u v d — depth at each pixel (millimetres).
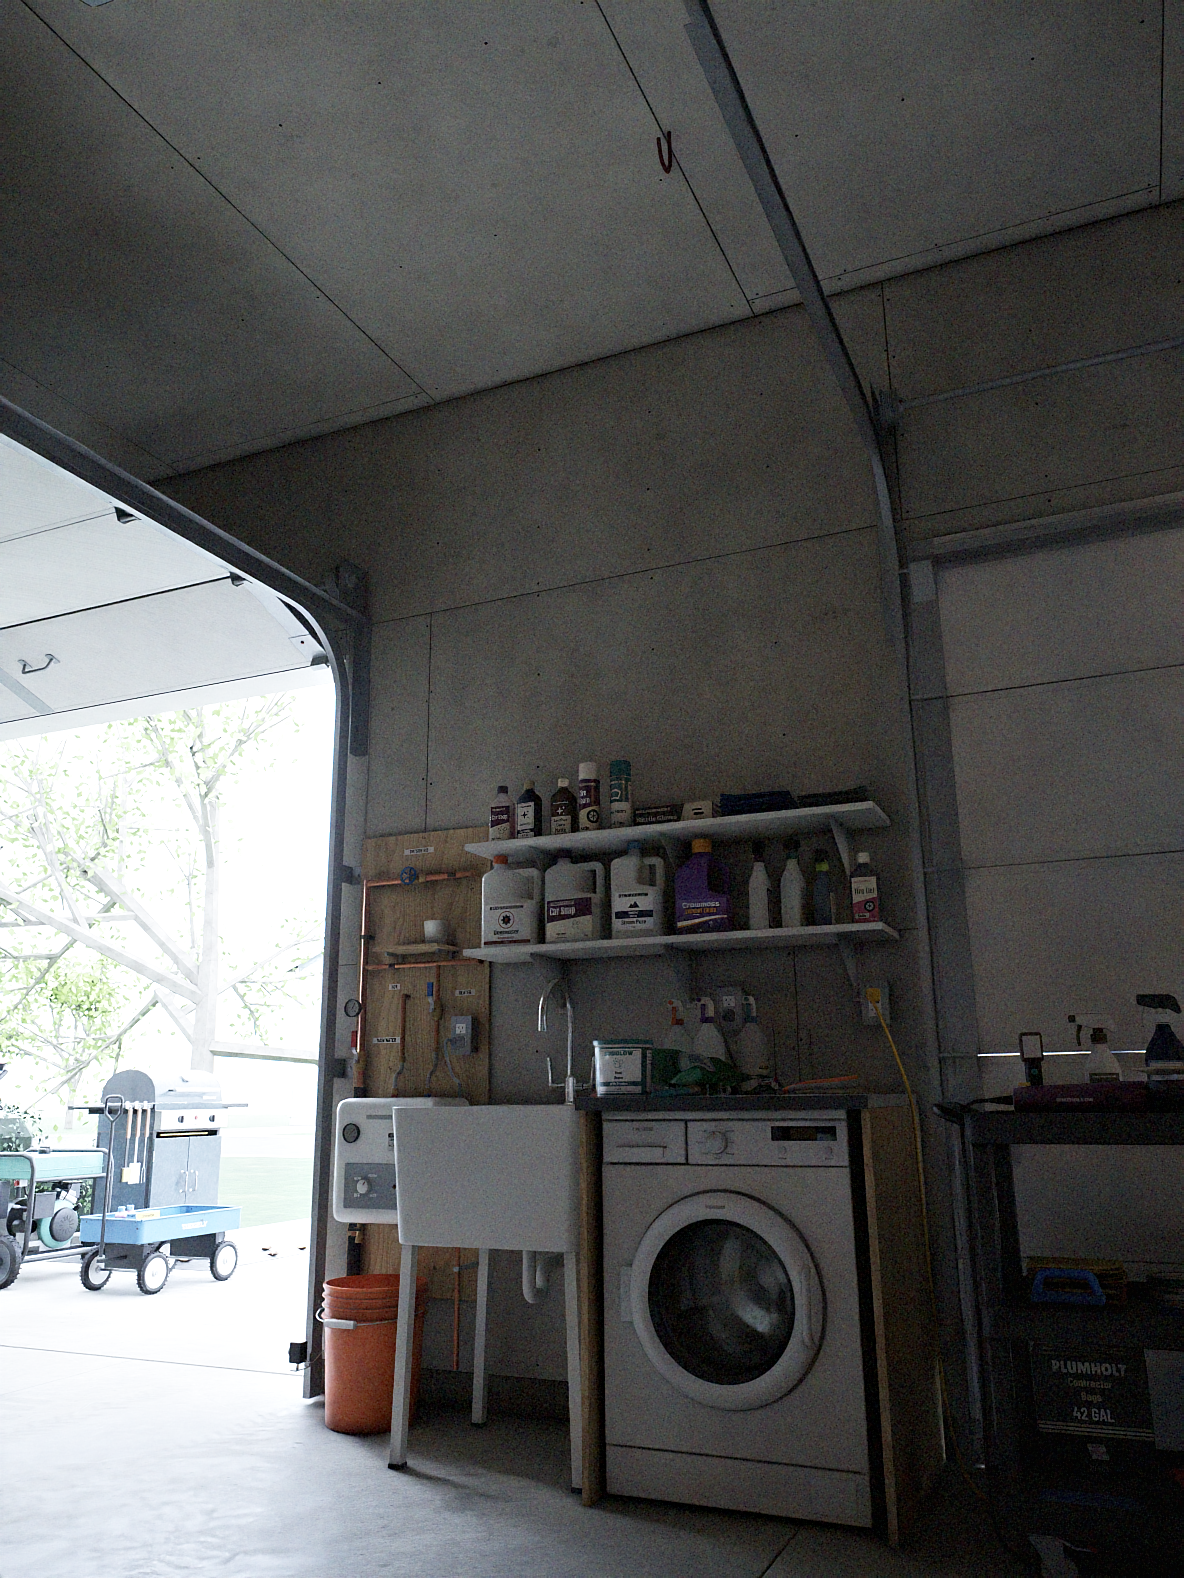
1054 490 3409
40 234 3545
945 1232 2980
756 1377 2585
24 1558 2394
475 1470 2927
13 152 3237
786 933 3172
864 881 3217
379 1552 2405
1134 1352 2444
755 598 3714
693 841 3448
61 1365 4141
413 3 2810
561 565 4039
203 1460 3032
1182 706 3087
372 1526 2551
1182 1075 2502
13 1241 5868
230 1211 6156
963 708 3318
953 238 3603
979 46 2942
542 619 4020
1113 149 3269
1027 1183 2980
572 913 3520
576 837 3494
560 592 4015
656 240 3597
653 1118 2851
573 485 4094
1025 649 3285
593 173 3333
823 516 3684
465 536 4234
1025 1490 2272
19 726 5064
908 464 3608
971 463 3528
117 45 2913
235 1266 6120
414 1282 3061
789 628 3644
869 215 3505
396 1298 3340
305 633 4114
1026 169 3336
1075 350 3477
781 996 3394
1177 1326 2124
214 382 4285
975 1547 2397
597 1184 2888
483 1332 3361
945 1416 2994
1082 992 3028
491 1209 2974
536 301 3867
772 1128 2727
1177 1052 2517
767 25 2878
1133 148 3266
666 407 4012
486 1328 3368
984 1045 3094
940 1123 3043
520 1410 3441
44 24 2854
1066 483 3398
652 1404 2699
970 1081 3086
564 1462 2983
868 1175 2578
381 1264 3696
